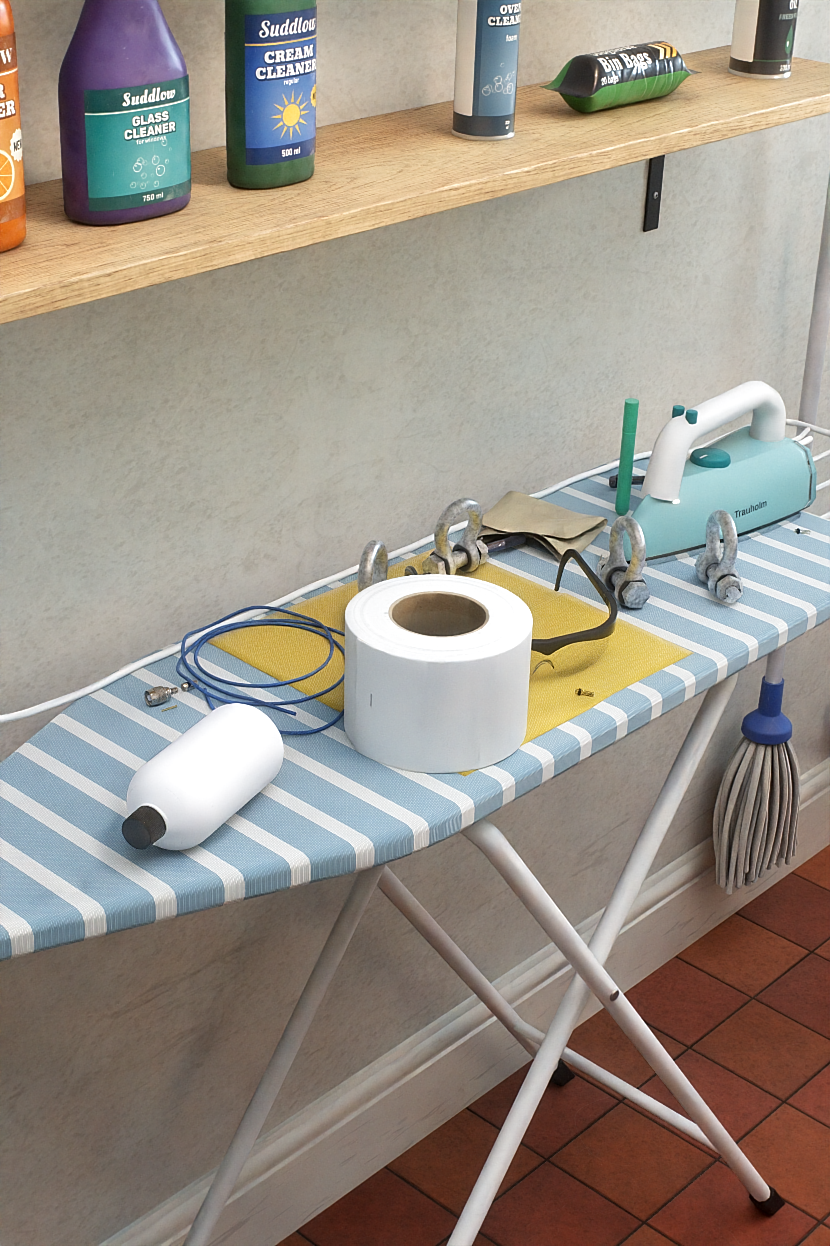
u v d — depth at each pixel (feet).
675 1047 8.575
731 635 5.861
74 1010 6.196
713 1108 8.225
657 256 7.181
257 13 4.771
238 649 5.659
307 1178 7.447
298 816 4.875
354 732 5.171
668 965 9.104
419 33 5.842
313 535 6.271
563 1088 8.306
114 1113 6.527
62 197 4.858
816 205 7.902
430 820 4.891
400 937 7.463
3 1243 6.328
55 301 4.247
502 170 5.260
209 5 5.207
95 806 4.882
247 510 5.998
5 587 5.374
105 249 4.467
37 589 5.464
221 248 4.559
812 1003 8.886
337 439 6.197
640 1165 7.901
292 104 4.936
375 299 6.104
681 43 6.841
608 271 6.983
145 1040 6.516
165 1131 6.772
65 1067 6.258
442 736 5.025
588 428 7.230
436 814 4.911
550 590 6.086
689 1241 7.533
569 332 6.933
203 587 5.969
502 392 6.760
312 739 5.218
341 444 6.220
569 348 6.967
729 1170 7.892
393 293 6.158
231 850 4.728
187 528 5.828
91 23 4.459
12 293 4.156
